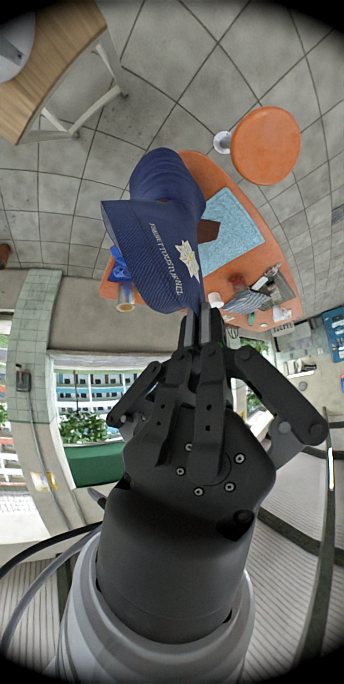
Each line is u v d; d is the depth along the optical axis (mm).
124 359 1536
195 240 128
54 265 1049
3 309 748
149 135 220
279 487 1058
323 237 627
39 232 632
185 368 77
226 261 432
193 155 109
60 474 643
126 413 83
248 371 56
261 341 4265
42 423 743
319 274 1214
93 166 336
